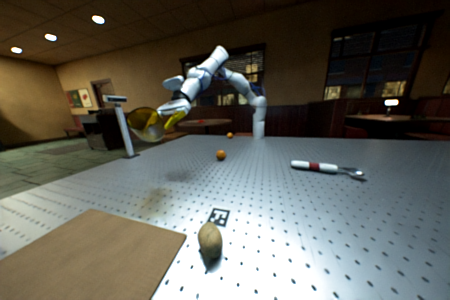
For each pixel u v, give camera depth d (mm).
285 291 162
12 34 2860
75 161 2589
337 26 2260
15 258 209
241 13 2503
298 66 2581
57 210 318
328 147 717
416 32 2014
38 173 2104
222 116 3333
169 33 3050
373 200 310
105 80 4150
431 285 163
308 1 2281
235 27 2713
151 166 557
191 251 213
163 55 3354
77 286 172
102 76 4161
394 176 408
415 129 2218
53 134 4741
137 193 373
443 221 248
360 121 2527
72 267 194
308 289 163
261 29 2591
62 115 4936
